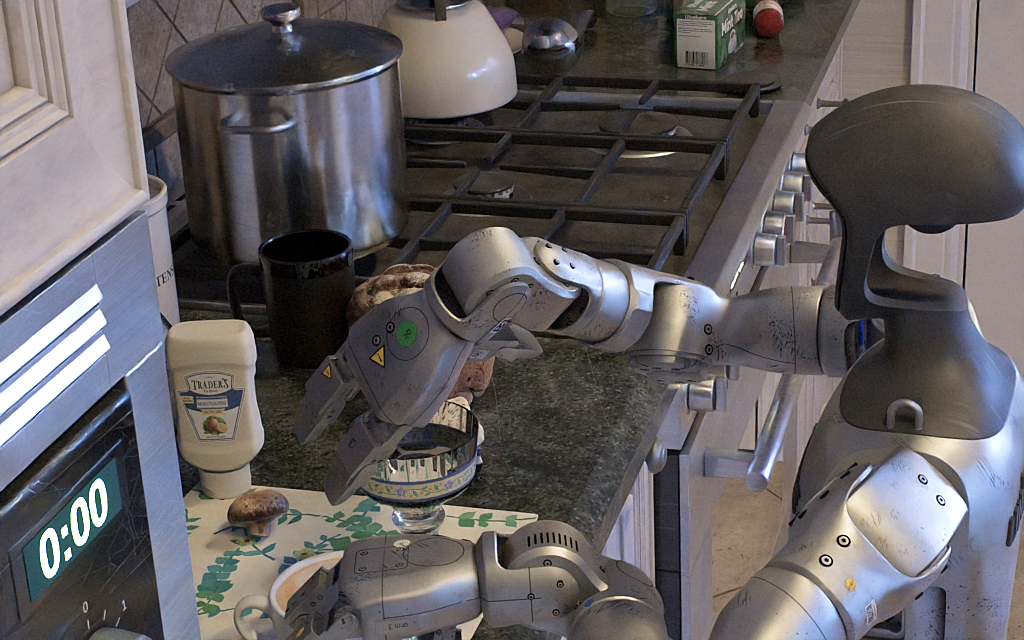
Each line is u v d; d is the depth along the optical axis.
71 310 0.752
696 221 2.144
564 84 2.531
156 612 0.836
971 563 1.165
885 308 1.191
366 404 1.738
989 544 1.165
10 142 0.699
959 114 1.137
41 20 0.716
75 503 0.757
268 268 1.768
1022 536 3.229
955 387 1.189
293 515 1.555
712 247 2.028
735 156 2.340
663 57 2.720
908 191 1.134
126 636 0.778
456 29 2.370
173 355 1.535
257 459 1.650
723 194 2.220
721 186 2.245
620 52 2.753
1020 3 3.084
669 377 1.420
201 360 1.533
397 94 1.965
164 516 0.846
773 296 1.397
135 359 0.809
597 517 1.552
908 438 1.167
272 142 1.887
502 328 1.371
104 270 0.777
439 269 1.316
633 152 2.361
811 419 3.107
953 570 1.168
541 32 2.597
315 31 1.956
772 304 1.393
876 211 1.144
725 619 1.067
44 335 0.732
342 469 1.368
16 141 0.702
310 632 1.134
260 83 1.864
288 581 1.350
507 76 2.414
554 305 1.323
